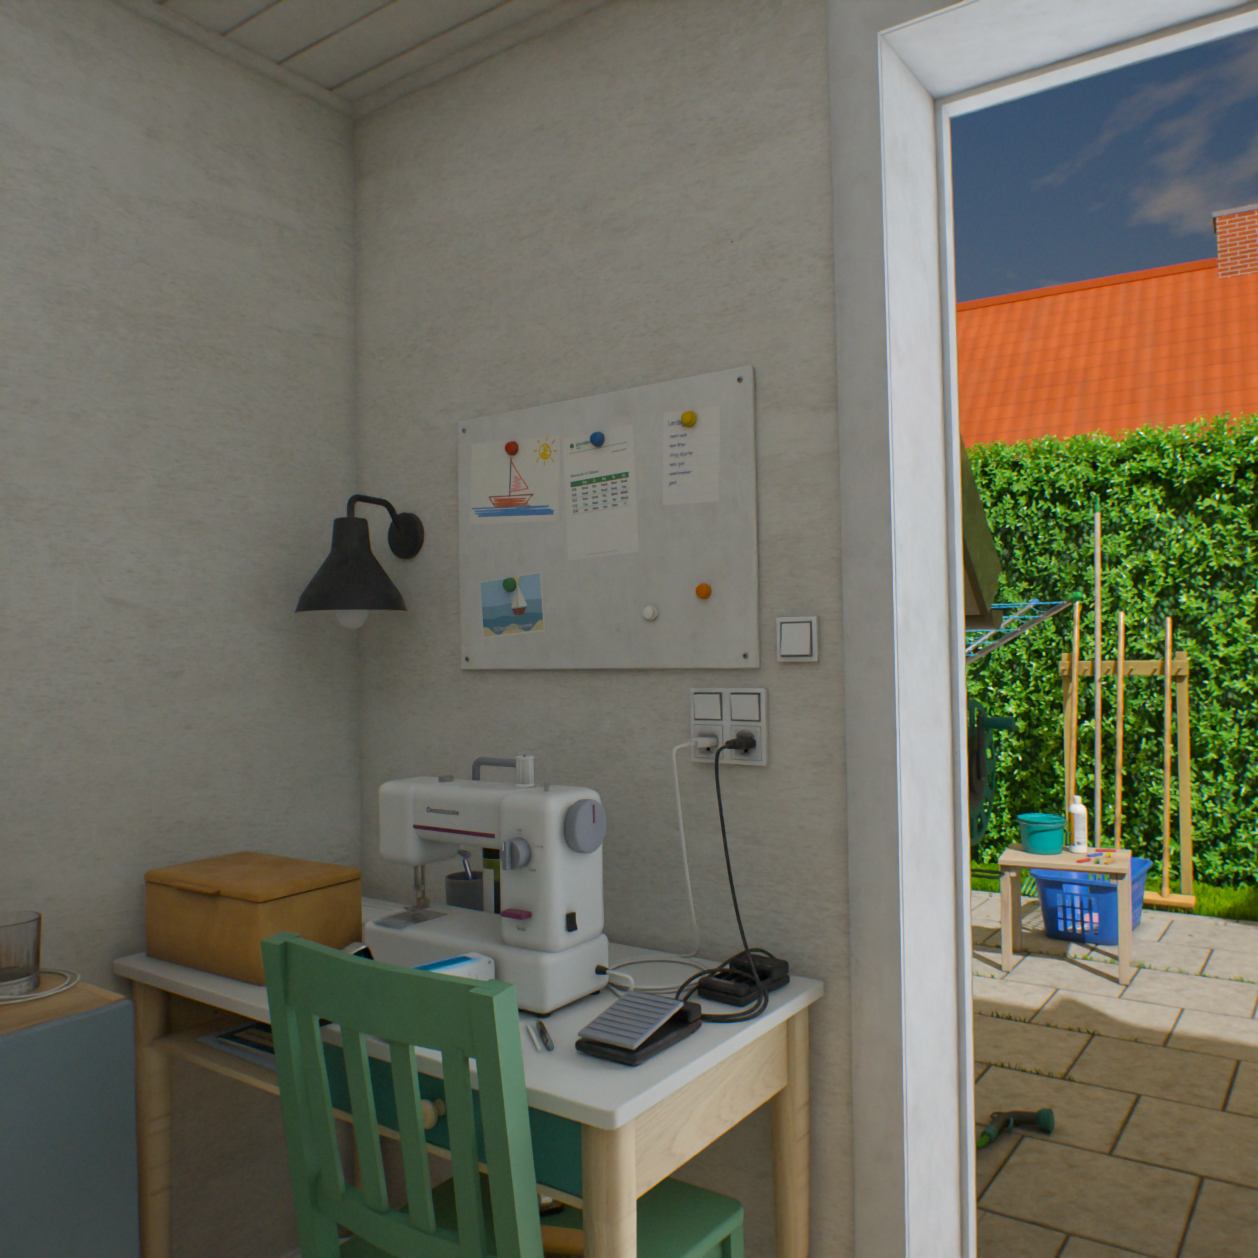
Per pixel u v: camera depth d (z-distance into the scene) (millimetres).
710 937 1637
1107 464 5304
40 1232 1188
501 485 1881
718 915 1629
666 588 1675
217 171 1883
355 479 2125
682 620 1657
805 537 1548
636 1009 1292
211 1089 1824
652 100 1711
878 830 1465
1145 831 5275
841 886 1511
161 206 1792
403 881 2039
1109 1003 3511
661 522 1681
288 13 1809
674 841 1677
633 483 1713
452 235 1974
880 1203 1457
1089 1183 2338
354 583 1847
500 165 1905
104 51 1713
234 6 1785
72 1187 1220
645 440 1700
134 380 1746
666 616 1675
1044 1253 2073
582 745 1786
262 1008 1438
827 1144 1520
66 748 1638
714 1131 1315
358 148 2133
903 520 1496
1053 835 3926
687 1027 1297
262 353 1952
